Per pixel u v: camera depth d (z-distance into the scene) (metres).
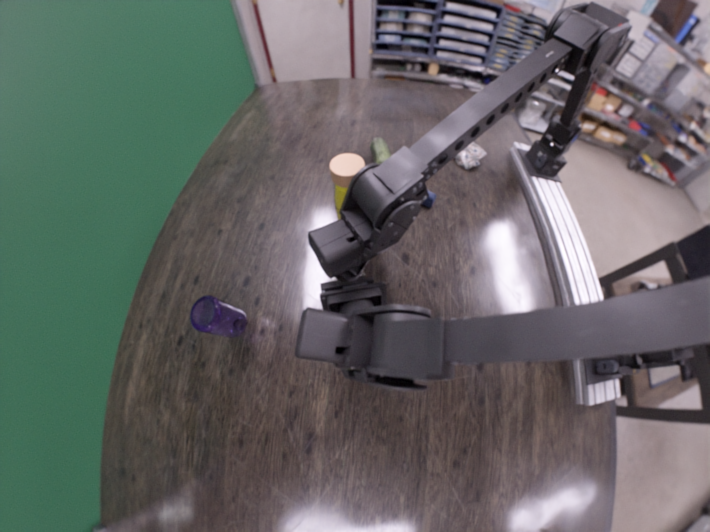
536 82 0.188
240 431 0.341
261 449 0.329
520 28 1.087
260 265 0.483
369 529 0.270
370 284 0.334
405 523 0.274
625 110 1.385
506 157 0.660
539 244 0.515
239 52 0.689
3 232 0.135
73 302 0.279
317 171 0.606
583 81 0.257
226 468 0.307
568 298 0.435
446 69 1.642
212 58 0.560
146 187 0.457
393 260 0.490
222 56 0.604
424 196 0.251
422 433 0.348
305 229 0.523
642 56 0.822
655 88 0.998
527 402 0.361
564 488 0.273
